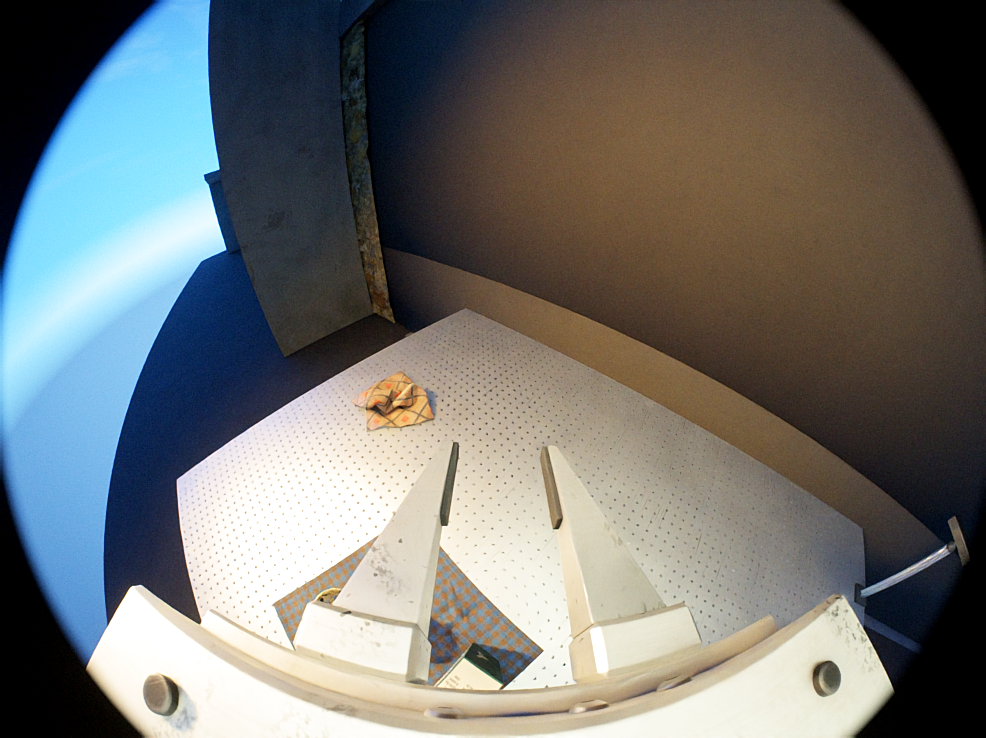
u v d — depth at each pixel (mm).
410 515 65
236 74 657
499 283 1439
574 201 932
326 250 2028
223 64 533
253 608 302
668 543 467
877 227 245
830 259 408
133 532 667
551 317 1312
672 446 670
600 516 68
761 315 656
